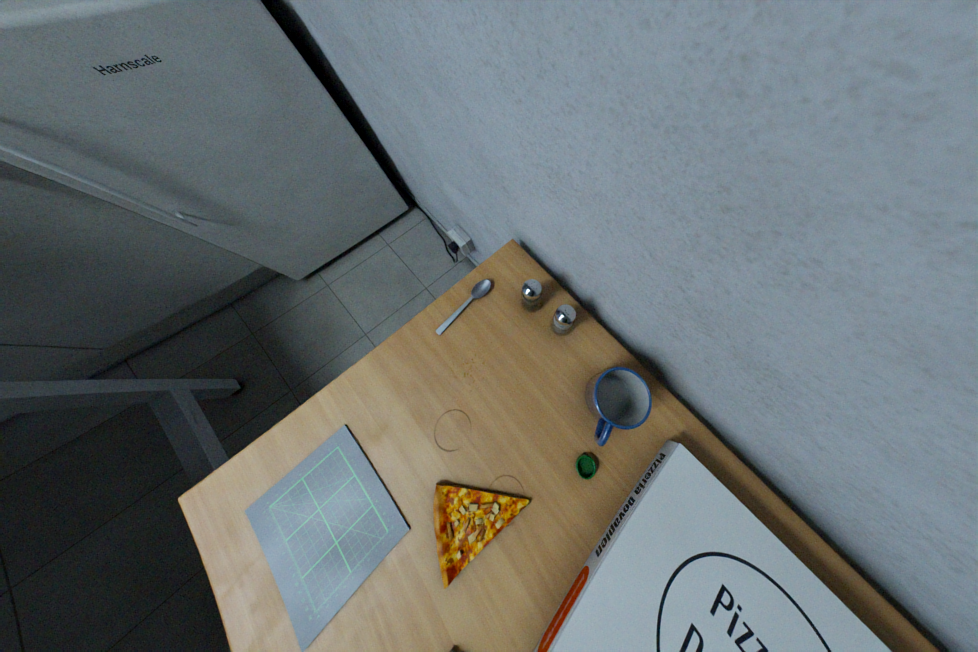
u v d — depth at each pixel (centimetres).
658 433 49.7
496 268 59.9
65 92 69.4
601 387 51.5
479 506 45.3
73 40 66.4
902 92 13.9
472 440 48.9
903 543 35.9
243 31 75.8
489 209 67.1
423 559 43.9
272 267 119.4
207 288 115.5
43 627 101.6
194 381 107.3
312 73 87.6
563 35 23.5
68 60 67.4
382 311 131.7
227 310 131.3
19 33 64.0
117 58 69.6
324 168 106.0
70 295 96.1
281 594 42.9
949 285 17.1
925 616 43.7
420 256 141.6
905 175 15.3
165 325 123.5
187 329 128.4
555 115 29.8
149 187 84.0
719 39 16.6
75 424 117.5
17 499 111.1
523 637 41.6
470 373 52.5
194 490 47.0
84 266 92.9
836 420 29.5
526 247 64.9
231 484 47.1
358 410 50.3
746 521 42.5
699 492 43.3
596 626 38.6
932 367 20.5
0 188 77.5
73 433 116.6
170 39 71.2
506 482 47.0
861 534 40.9
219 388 112.1
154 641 99.3
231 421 116.7
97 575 104.3
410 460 47.9
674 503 42.8
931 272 17.2
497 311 56.6
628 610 39.2
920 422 23.8
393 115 76.3
